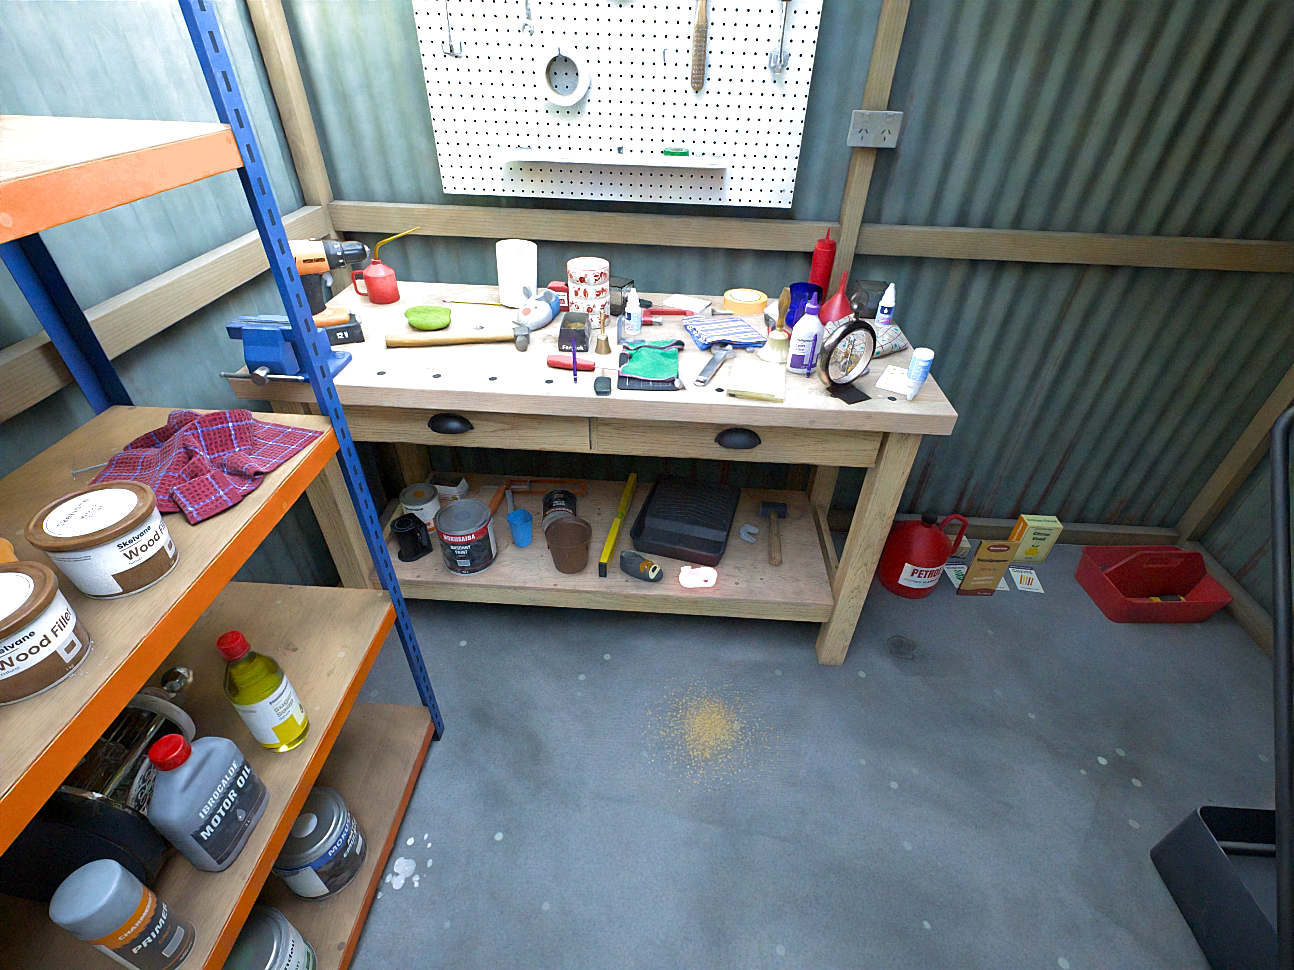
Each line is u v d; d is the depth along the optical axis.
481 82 1.440
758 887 1.335
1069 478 2.150
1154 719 1.692
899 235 1.644
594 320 1.506
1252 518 2.010
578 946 1.241
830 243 1.552
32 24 0.948
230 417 0.904
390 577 1.242
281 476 0.894
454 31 1.383
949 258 1.731
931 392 1.305
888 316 1.559
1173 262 1.650
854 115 1.442
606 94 1.441
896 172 1.607
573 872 1.348
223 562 0.772
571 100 1.401
